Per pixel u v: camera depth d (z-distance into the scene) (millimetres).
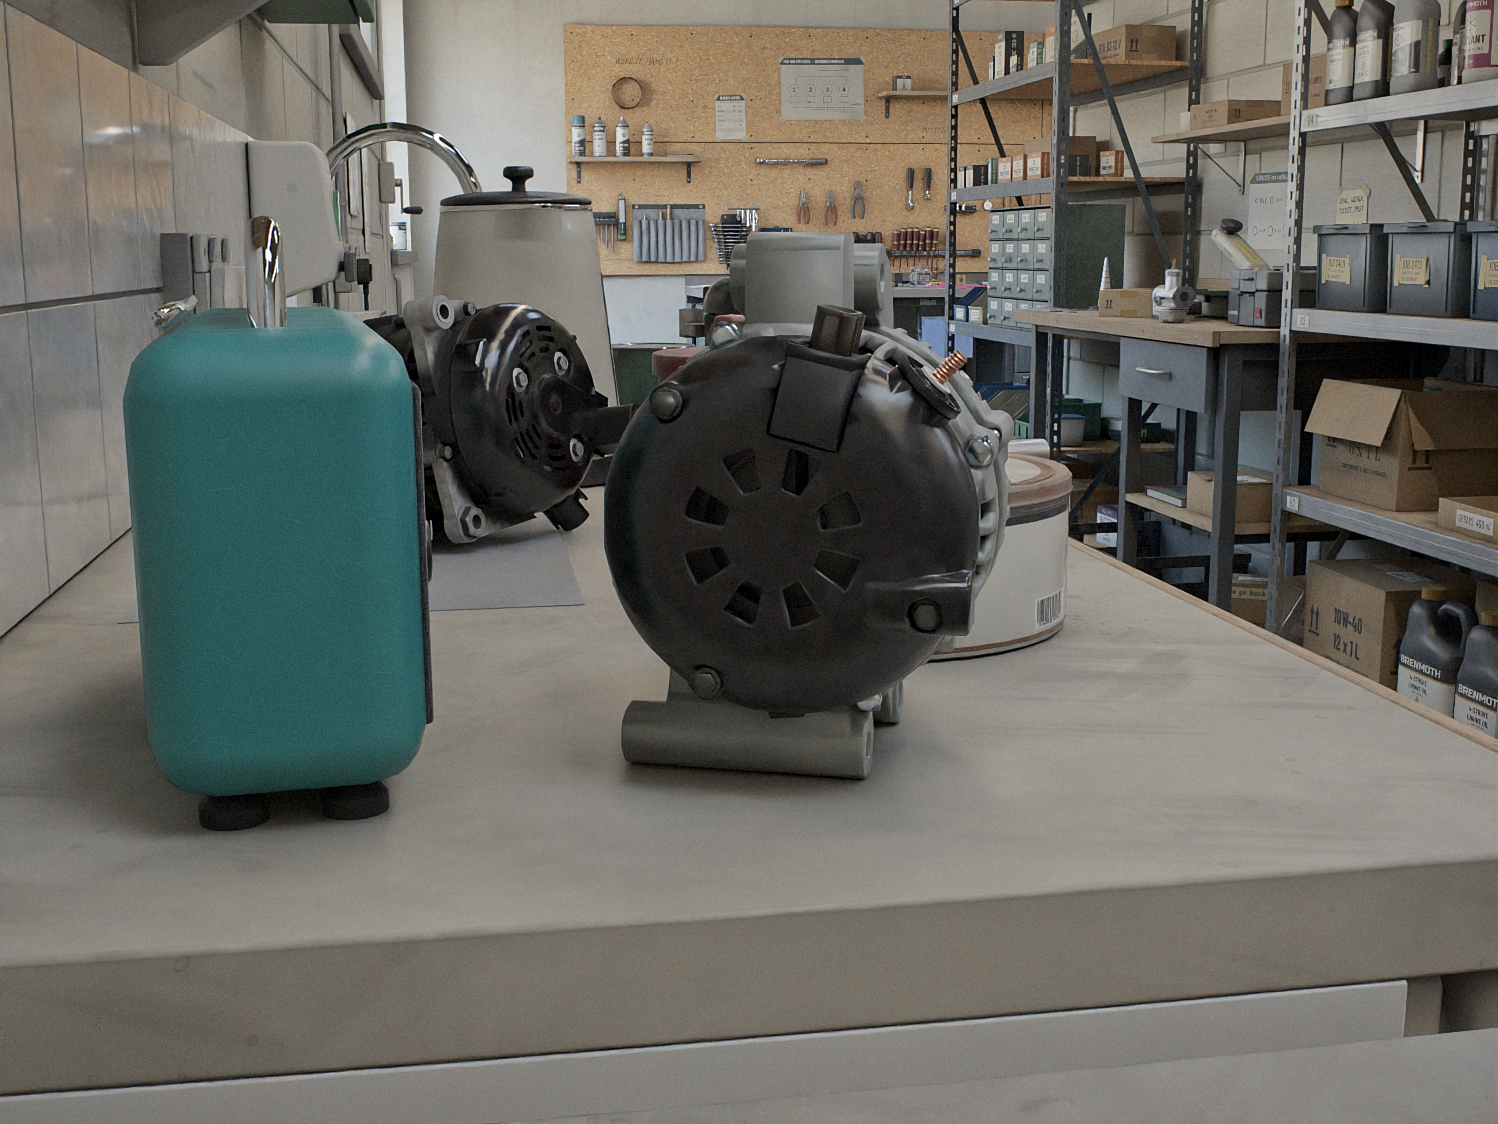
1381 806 534
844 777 565
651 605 537
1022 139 8393
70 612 836
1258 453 4722
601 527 1084
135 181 1133
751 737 564
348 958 437
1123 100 5587
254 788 509
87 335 972
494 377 963
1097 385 5914
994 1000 471
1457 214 3721
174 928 443
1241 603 3927
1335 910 484
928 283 8000
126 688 688
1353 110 3269
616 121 8045
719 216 8210
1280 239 4537
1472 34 2915
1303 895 481
